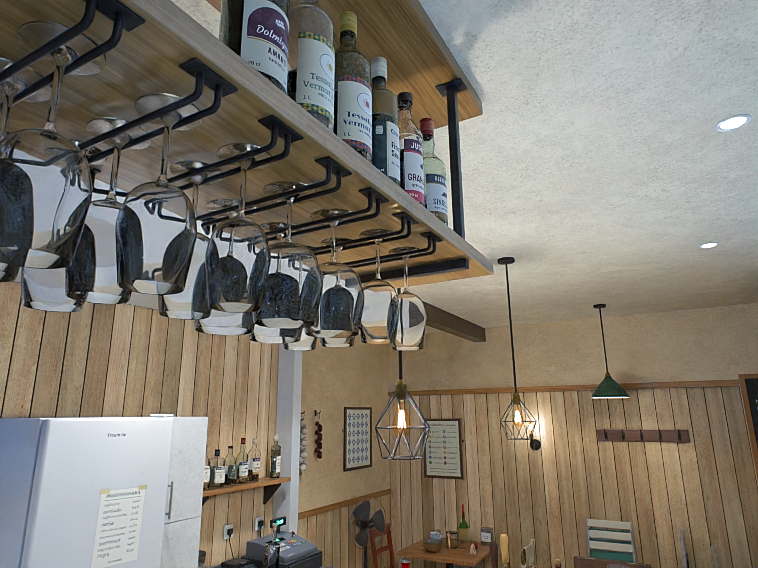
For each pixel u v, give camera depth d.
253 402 3.798
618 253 2.825
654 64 1.295
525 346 4.986
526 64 1.290
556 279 3.360
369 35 1.124
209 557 3.275
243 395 3.719
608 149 1.710
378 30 1.110
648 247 2.728
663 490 4.185
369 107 0.860
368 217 0.841
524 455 4.777
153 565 2.283
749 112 1.507
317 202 0.859
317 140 0.666
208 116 0.610
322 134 0.679
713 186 1.998
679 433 4.159
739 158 1.779
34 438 2.003
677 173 1.887
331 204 0.868
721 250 2.790
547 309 4.324
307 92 0.726
